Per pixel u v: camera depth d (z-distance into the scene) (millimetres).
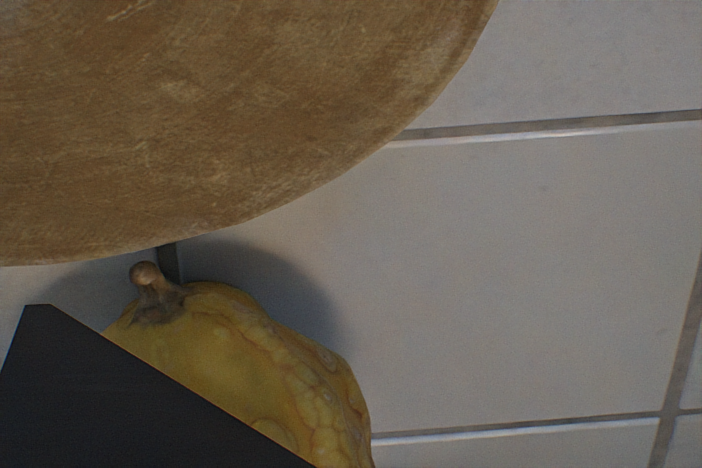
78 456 85
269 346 338
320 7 261
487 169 342
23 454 86
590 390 406
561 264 368
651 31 316
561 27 313
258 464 83
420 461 423
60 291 359
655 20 314
